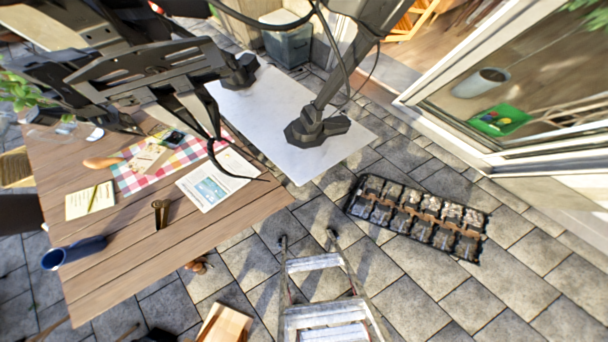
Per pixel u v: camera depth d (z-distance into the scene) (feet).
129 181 1.843
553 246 3.244
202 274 3.455
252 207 1.643
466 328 2.897
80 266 1.552
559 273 3.086
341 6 0.498
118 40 0.315
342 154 1.783
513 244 3.314
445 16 6.005
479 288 3.086
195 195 1.711
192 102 0.437
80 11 0.267
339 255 2.657
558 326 2.827
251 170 1.771
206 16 0.499
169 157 1.915
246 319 3.110
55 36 3.195
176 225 1.630
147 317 3.279
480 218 3.143
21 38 5.815
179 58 0.408
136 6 0.343
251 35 5.074
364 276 3.281
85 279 1.508
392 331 2.950
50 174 1.953
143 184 1.818
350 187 3.950
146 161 1.774
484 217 3.140
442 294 3.091
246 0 4.173
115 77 0.414
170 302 3.347
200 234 1.583
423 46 5.520
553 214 3.445
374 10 0.508
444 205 3.227
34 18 2.921
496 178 3.673
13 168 2.748
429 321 2.964
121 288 1.460
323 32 4.360
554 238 3.313
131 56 0.348
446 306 3.025
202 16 0.497
